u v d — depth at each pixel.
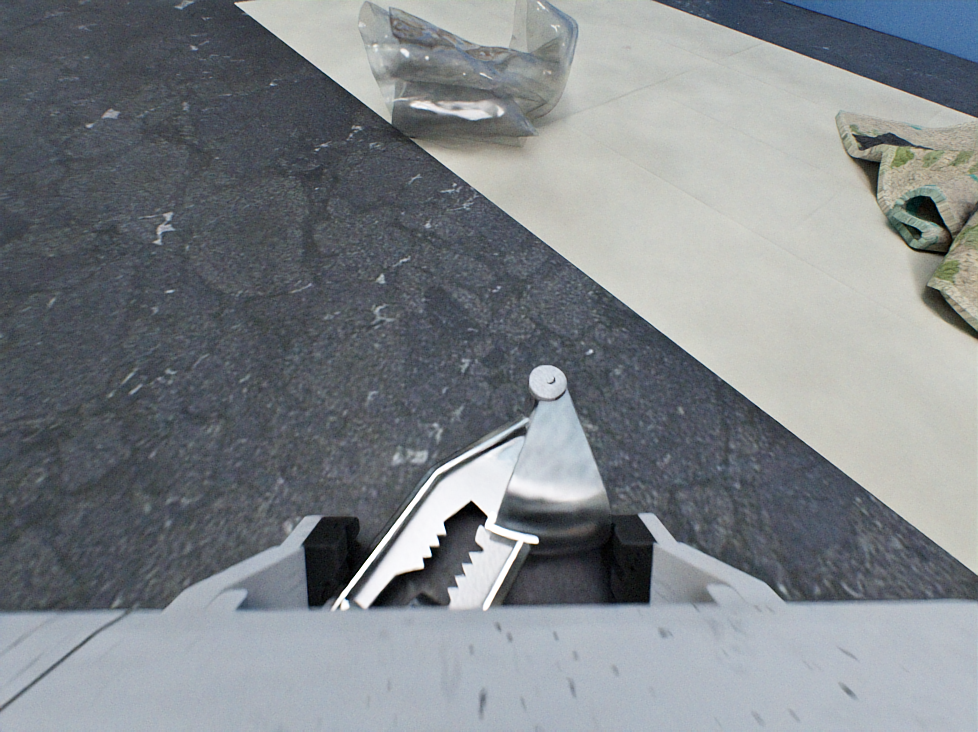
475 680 0.056
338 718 0.051
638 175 0.260
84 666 0.058
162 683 0.055
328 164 0.246
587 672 0.057
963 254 0.196
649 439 0.154
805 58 0.404
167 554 0.122
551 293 0.195
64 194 0.215
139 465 0.137
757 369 0.176
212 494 0.133
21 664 0.058
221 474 0.137
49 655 0.060
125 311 0.173
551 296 0.194
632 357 0.176
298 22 0.375
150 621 0.066
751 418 0.162
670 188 0.254
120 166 0.232
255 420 0.149
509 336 0.178
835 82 0.373
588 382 0.167
